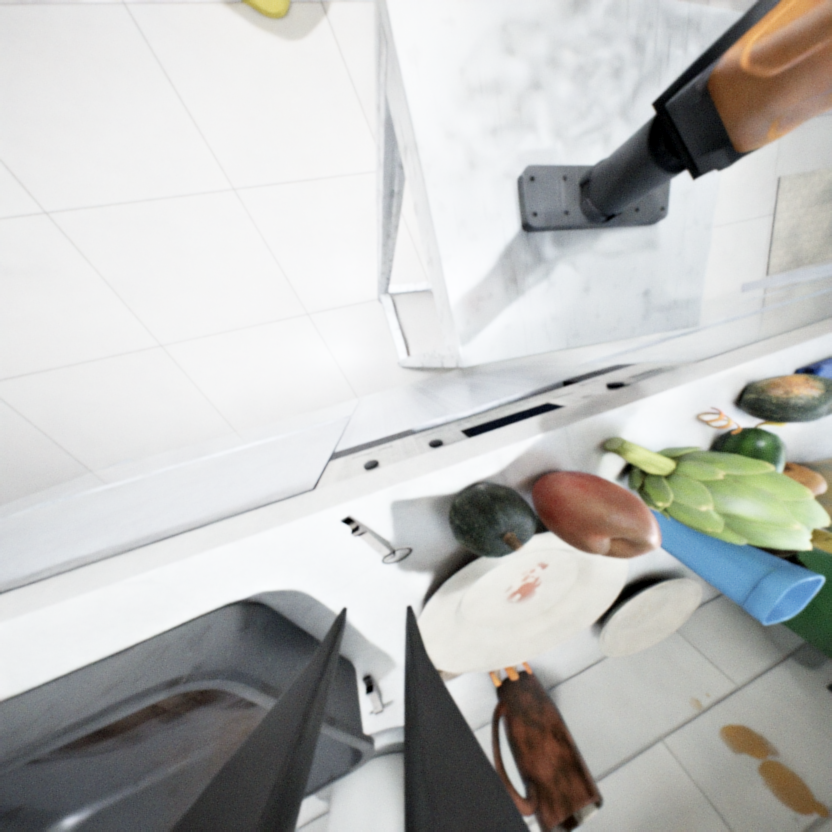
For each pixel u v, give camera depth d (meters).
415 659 0.079
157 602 0.155
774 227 1.328
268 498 0.239
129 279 0.753
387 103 0.223
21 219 0.664
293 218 0.809
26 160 0.637
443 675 0.240
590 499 0.153
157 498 0.332
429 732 0.059
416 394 0.637
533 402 0.320
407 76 0.174
